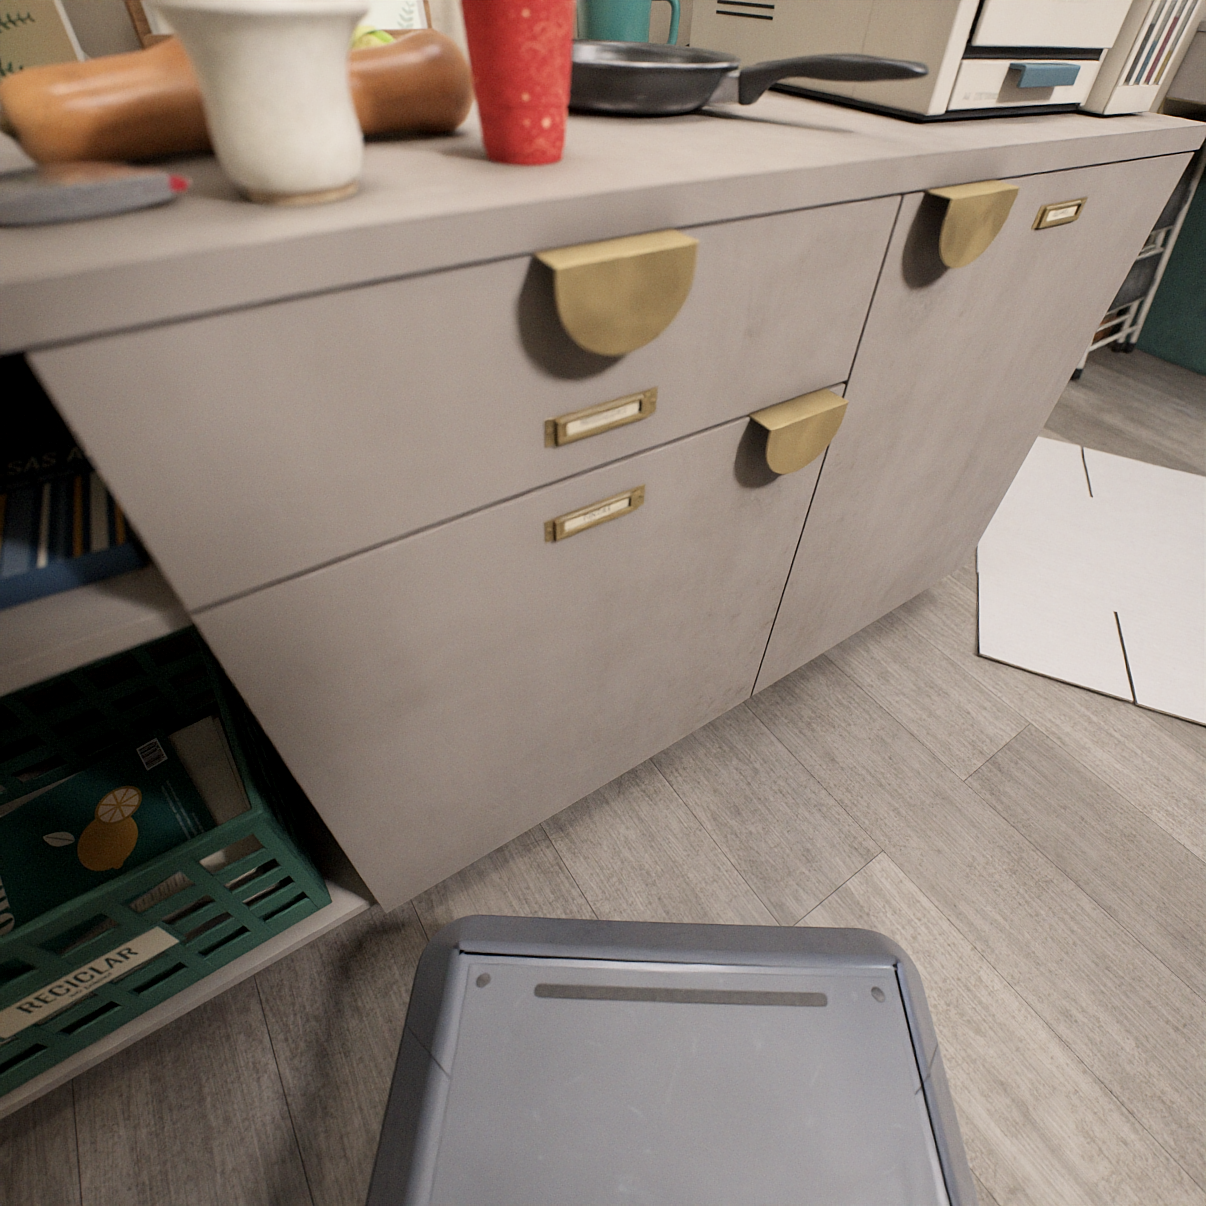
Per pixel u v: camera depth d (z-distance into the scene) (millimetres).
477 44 345
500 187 348
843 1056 497
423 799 623
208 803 693
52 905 607
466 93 427
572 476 478
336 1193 614
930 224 527
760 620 812
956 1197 441
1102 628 1190
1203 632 1194
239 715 692
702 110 566
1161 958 791
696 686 824
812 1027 510
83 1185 608
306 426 338
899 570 996
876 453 718
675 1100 474
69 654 360
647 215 373
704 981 532
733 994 525
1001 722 1041
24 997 515
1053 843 896
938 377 694
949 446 821
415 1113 479
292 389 322
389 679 493
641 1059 492
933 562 1070
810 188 429
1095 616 1213
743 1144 456
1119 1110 679
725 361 489
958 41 523
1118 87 647
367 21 564
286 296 293
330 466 359
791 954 554
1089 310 817
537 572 515
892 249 519
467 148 417
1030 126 600
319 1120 653
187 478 319
